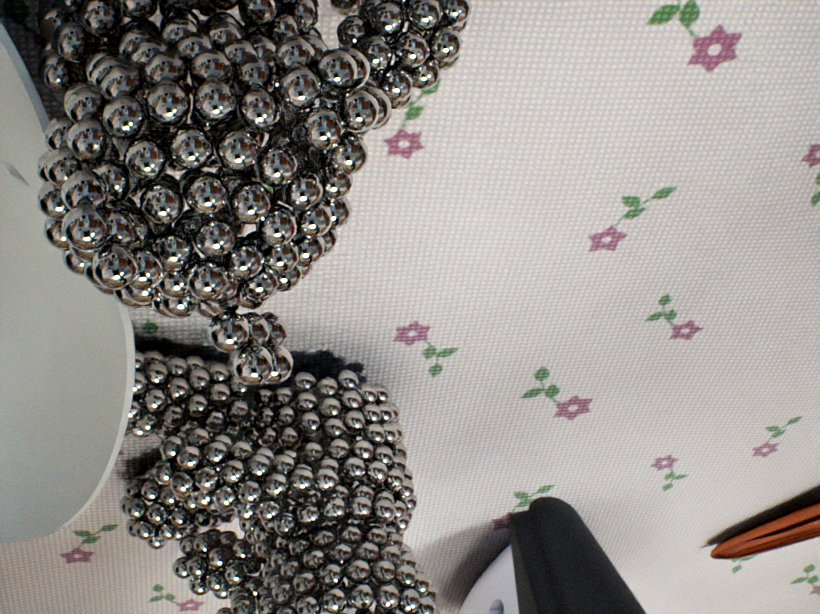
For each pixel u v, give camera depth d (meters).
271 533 0.267
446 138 0.241
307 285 0.266
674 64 0.236
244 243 0.152
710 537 0.386
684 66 0.237
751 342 0.309
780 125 0.253
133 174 0.145
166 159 0.146
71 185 0.141
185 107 0.145
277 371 0.161
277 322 0.165
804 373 0.322
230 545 0.285
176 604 0.360
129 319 0.199
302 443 0.296
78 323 0.210
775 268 0.289
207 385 0.265
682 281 0.287
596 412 0.323
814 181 0.269
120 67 0.148
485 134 0.241
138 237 0.148
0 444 0.239
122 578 0.344
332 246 0.166
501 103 0.236
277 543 0.264
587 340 0.299
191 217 0.174
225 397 0.265
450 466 0.329
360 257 0.263
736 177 0.262
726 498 0.367
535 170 0.250
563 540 0.060
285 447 0.268
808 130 0.256
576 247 0.271
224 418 0.266
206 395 0.277
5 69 0.161
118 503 0.313
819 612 0.441
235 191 0.148
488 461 0.331
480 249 0.267
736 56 0.237
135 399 0.258
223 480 0.254
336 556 0.252
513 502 0.348
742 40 0.235
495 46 0.226
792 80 0.245
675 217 0.268
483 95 0.234
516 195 0.255
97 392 0.215
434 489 0.336
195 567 0.281
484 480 0.338
